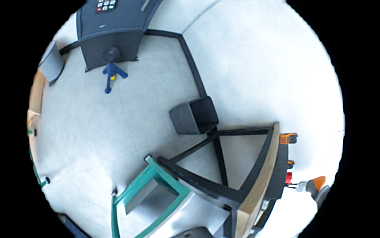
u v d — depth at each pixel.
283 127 0.490
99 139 0.519
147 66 0.765
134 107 0.693
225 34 0.570
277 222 0.398
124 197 0.392
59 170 0.219
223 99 0.872
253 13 0.260
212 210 0.262
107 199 0.453
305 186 0.186
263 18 0.234
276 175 0.199
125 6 0.140
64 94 0.317
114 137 0.589
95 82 0.503
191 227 0.205
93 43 0.258
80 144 0.417
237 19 0.401
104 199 0.437
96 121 0.515
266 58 0.430
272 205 0.222
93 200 0.369
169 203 0.445
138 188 0.454
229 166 1.045
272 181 0.188
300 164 0.358
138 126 0.702
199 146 0.783
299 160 0.371
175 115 0.779
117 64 0.606
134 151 0.664
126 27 0.301
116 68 0.493
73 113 0.391
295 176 0.387
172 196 0.463
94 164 0.466
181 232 0.181
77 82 0.395
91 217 0.268
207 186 0.301
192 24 0.740
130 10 0.185
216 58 0.758
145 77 0.754
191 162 0.943
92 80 0.485
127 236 0.394
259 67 0.507
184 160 0.900
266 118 0.597
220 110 0.941
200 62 0.914
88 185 0.388
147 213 0.363
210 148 1.108
